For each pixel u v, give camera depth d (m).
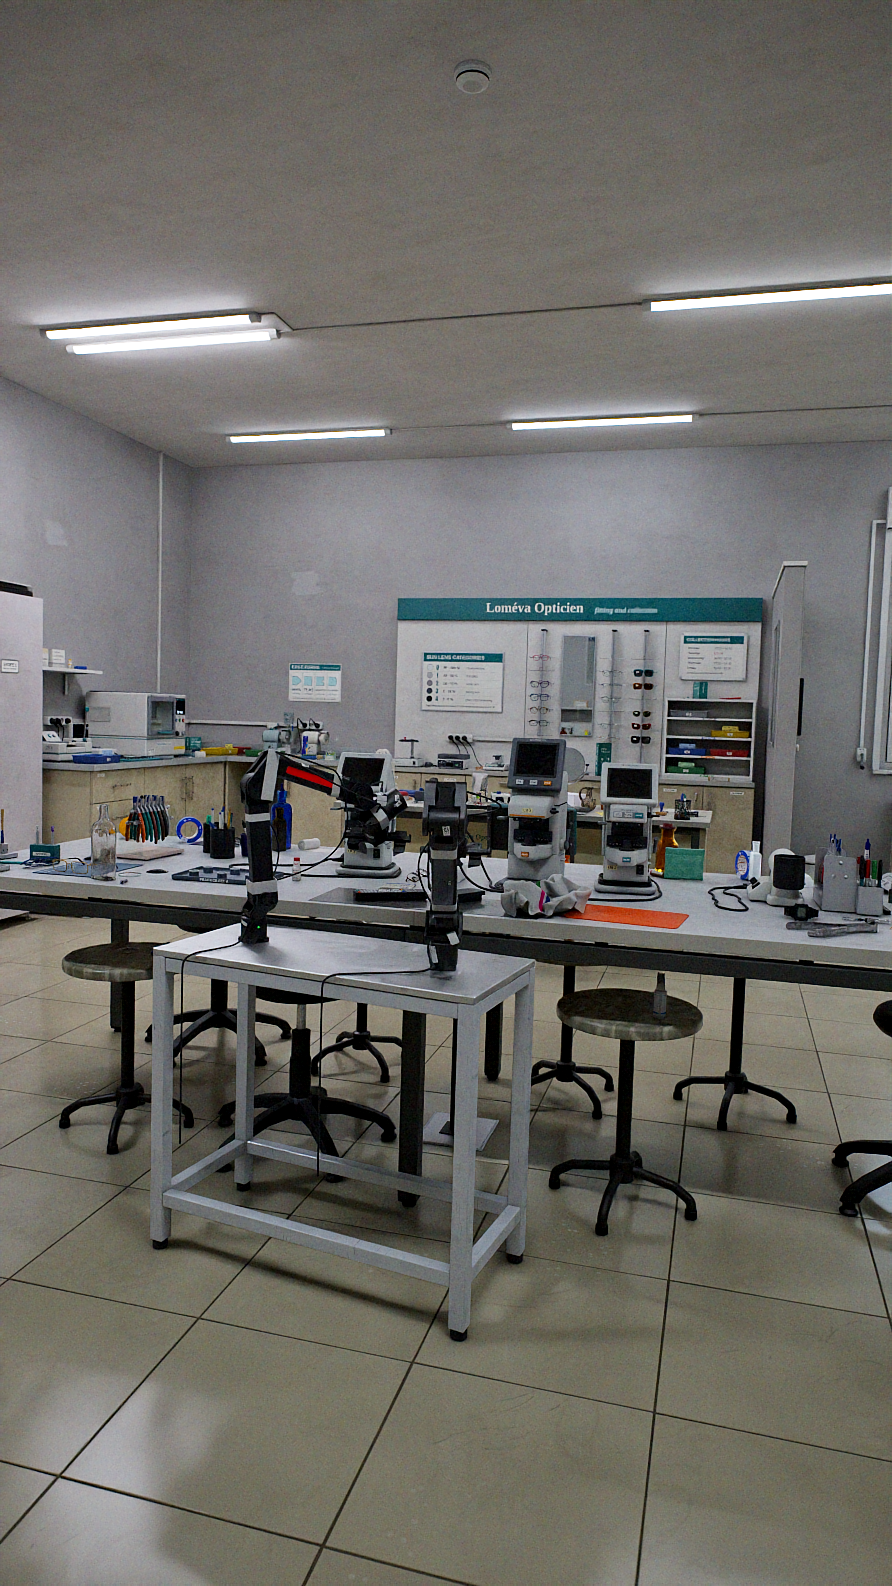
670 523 7.125
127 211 3.921
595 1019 2.508
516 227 3.955
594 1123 3.168
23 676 5.645
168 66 3.024
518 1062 2.310
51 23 2.848
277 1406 1.839
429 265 4.314
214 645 8.117
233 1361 1.962
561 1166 2.710
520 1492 1.653
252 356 5.496
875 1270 2.364
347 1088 3.399
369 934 2.571
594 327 4.943
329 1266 2.307
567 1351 2.024
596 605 7.245
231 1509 1.600
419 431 6.861
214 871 3.027
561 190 3.667
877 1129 3.187
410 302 4.709
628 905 2.698
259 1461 1.703
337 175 3.611
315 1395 1.872
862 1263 2.389
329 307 4.796
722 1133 3.120
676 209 3.779
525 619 7.386
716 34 2.811
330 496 7.785
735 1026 3.283
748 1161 2.926
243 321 4.908
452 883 2.135
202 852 3.442
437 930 2.211
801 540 6.902
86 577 6.828
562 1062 3.351
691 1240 2.471
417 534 7.618
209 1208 2.287
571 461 7.284
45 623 6.443
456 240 4.079
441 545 7.574
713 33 2.807
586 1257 2.380
